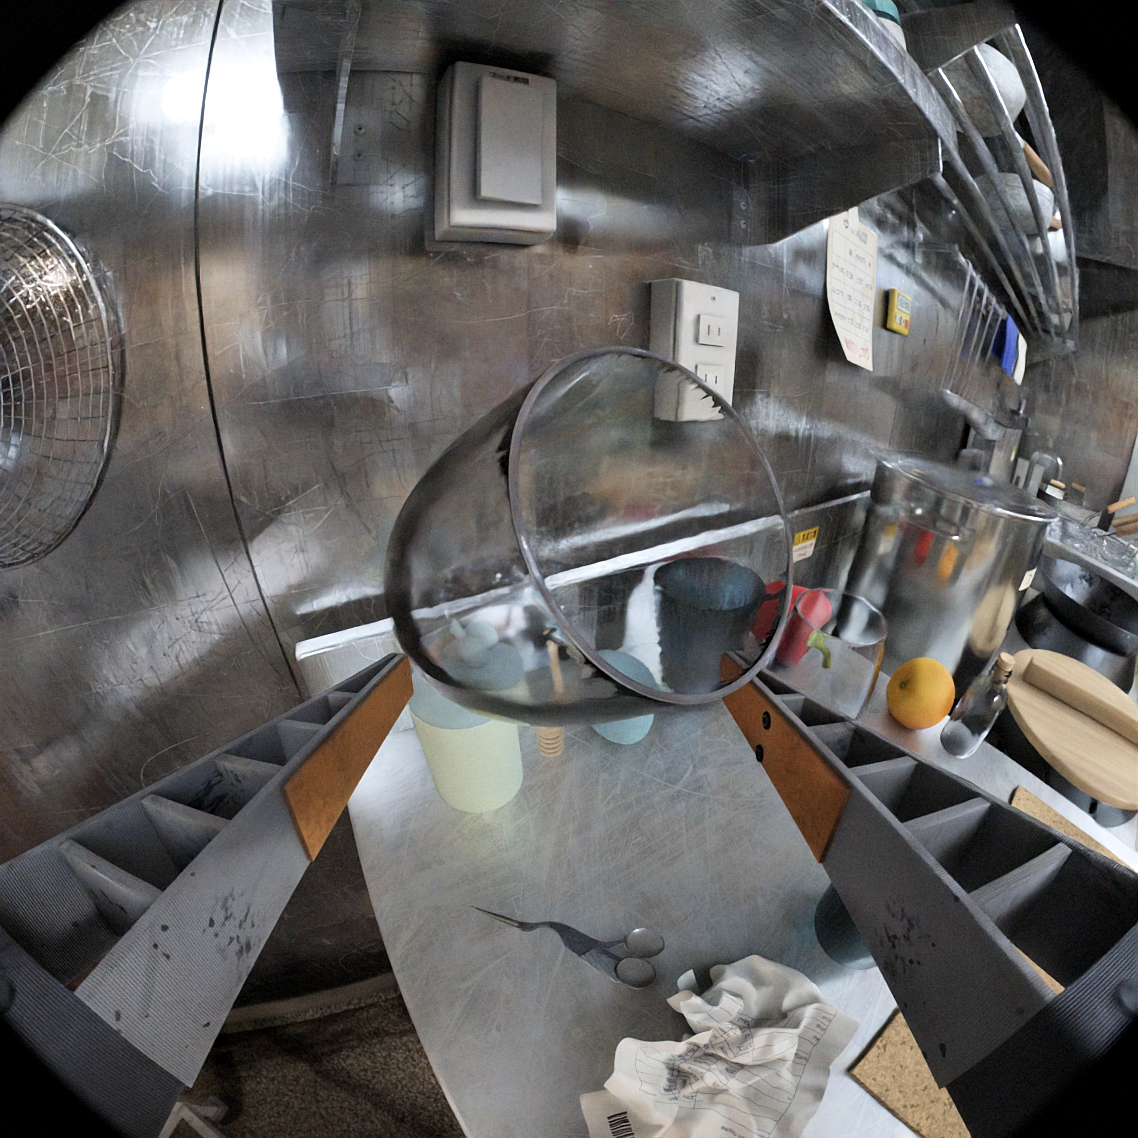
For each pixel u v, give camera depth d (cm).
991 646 41.4
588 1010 16.1
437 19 11.6
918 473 43.4
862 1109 8.4
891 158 19.6
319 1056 46.2
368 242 21.6
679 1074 12.5
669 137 26.3
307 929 44.3
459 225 21.1
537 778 30.5
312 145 16.6
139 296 15.5
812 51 12.0
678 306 30.7
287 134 15.4
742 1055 12.1
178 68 8.9
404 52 14.1
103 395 16.6
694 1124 9.4
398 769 30.6
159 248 14.9
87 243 11.8
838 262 41.5
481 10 11.3
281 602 28.5
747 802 27.9
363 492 28.7
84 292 12.4
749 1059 12.0
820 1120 8.7
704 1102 10.8
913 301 54.0
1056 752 28.3
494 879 23.3
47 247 9.3
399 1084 44.9
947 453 87.6
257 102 13.2
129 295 15.1
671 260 32.1
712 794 28.8
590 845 25.6
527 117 18.5
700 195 30.2
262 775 5.2
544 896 22.4
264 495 25.1
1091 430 106.4
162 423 19.6
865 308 47.5
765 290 38.2
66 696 20.3
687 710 36.5
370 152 18.4
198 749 28.5
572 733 34.5
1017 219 39.9
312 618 30.3
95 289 12.9
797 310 41.5
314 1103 36.7
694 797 28.7
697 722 35.2
